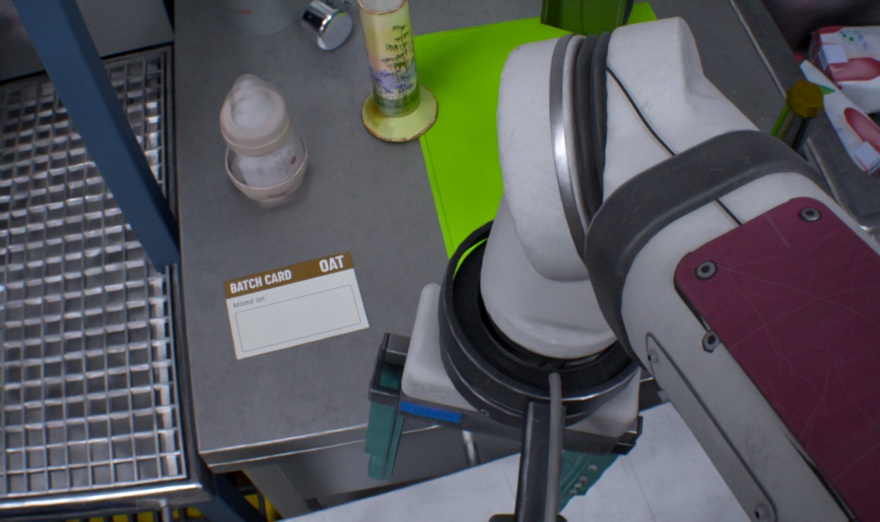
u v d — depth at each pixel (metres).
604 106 0.190
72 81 0.615
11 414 0.796
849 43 1.048
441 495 0.625
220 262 0.693
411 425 0.633
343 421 0.620
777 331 0.129
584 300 0.234
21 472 0.726
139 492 0.719
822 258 0.137
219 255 0.697
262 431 0.614
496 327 0.263
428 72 0.801
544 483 0.245
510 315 0.247
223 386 0.634
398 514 0.617
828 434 0.112
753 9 0.851
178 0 0.864
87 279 0.887
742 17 0.842
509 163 0.195
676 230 0.157
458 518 0.615
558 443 0.235
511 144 0.195
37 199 0.945
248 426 0.616
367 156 0.751
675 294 0.149
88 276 0.889
